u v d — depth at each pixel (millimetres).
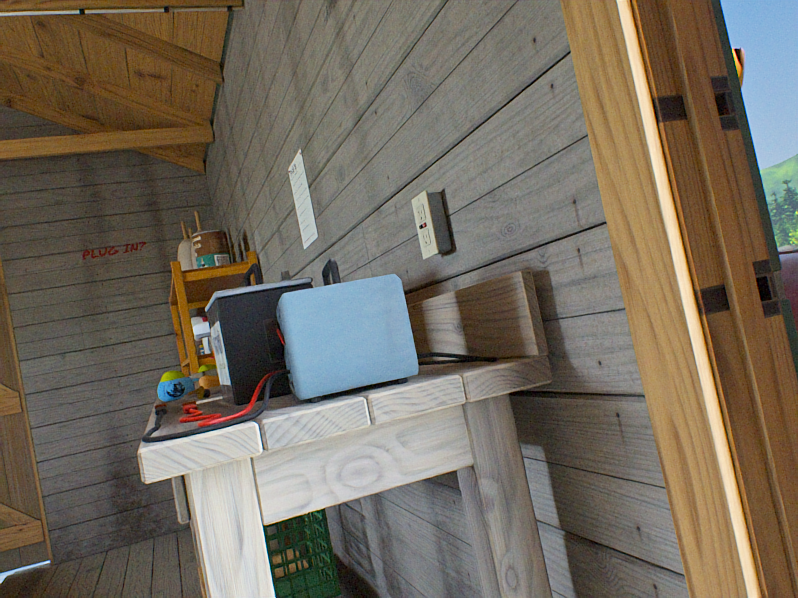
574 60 767
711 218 687
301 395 868
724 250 679
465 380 869
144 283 4435
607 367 835
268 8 2147
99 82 3719
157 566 3618
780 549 674
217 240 3282
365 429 867
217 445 758
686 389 691
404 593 1842
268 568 812
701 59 695
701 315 680
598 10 717
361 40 1431
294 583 2228
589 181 806
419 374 1026
